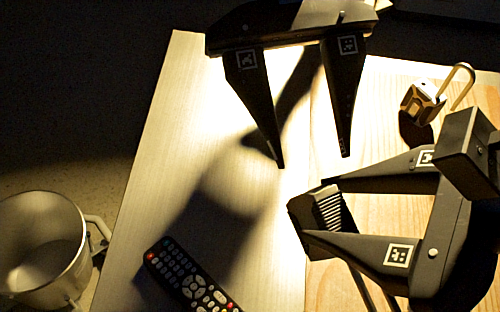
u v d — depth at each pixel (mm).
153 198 650
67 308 1408
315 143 730
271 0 412
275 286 591
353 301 586
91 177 1683
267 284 592
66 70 1981
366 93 804
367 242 345
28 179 1656
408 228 654
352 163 713
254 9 409
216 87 785
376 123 765
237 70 410
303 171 699
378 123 766
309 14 415
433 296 279
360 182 405
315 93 794
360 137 745
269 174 691
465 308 295
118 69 2010
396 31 2330
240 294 581
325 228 400
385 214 665
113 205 1625
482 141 267
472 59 2254
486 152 266
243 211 650
